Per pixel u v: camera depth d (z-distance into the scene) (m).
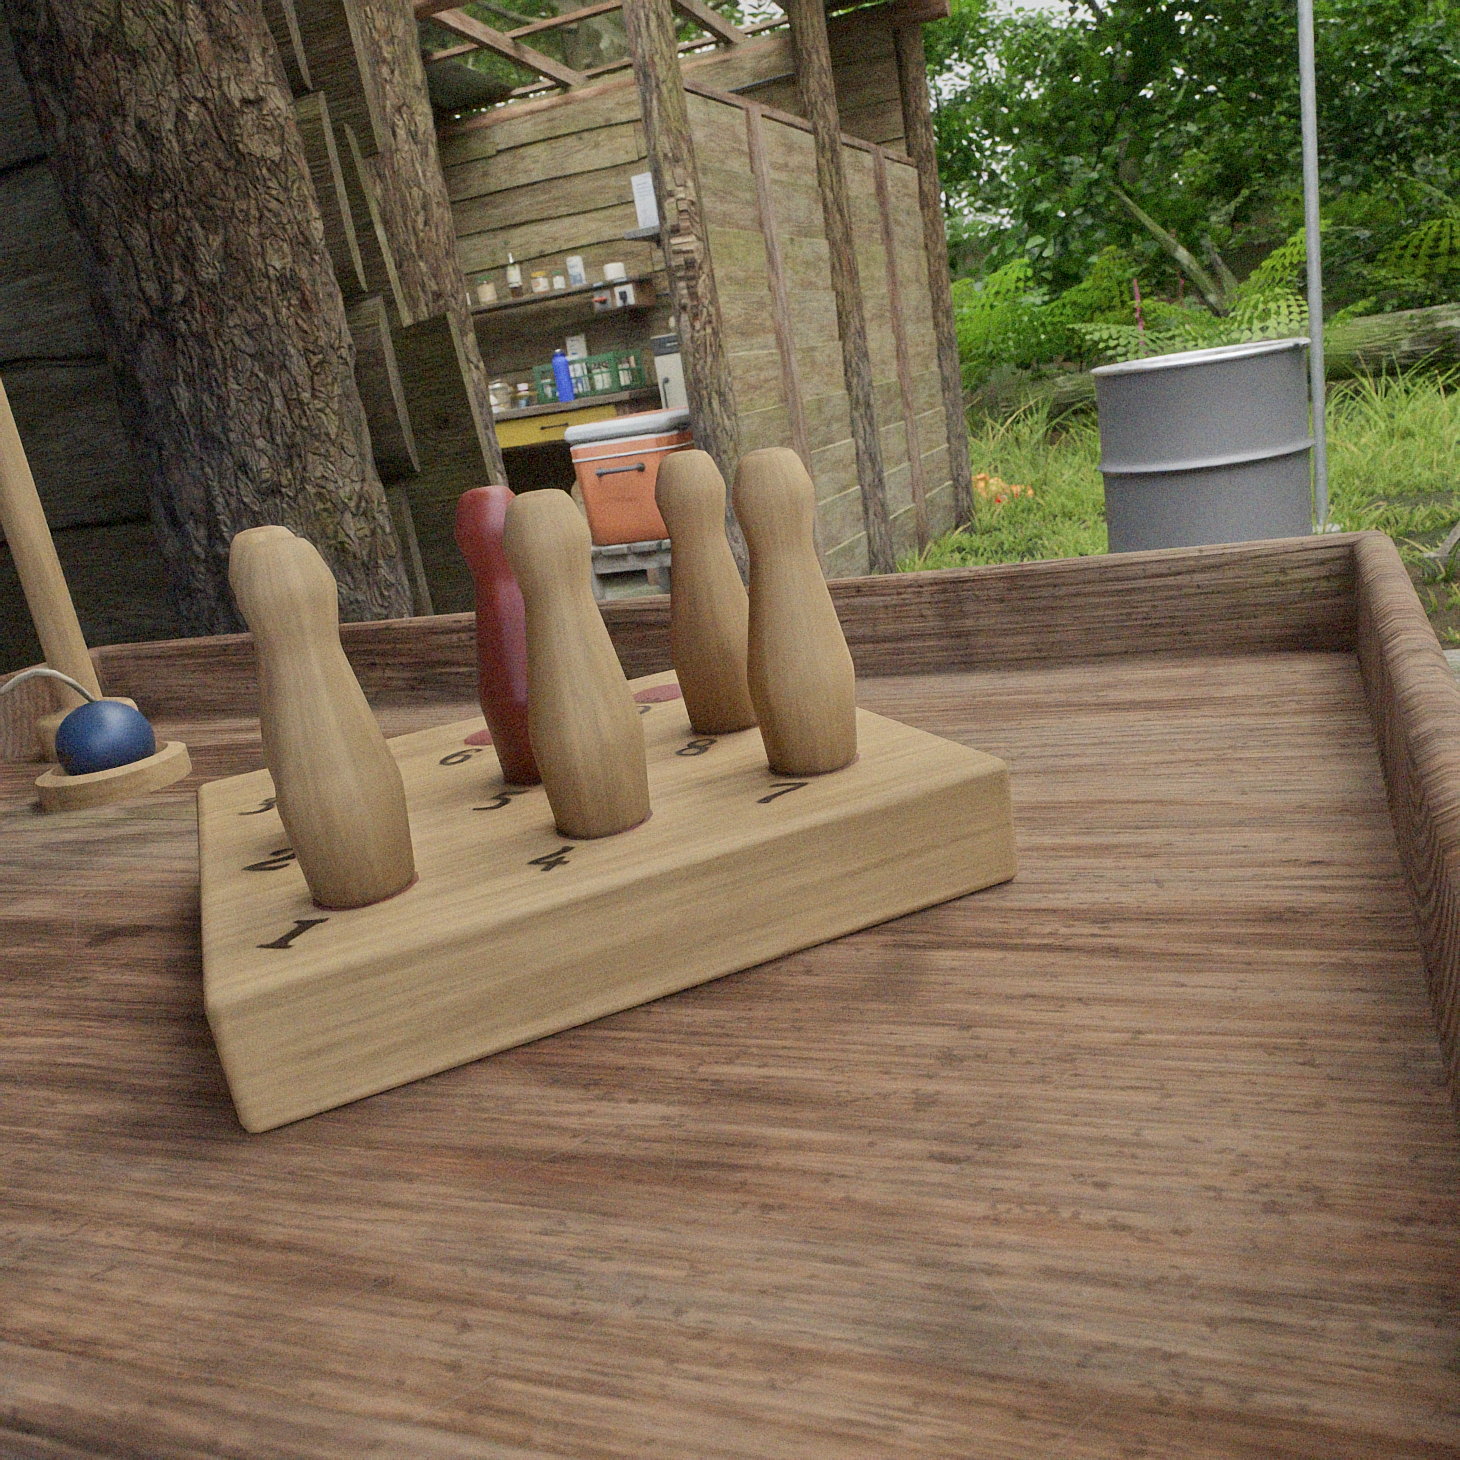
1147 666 0.451
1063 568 0.464
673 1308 0.174
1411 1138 0.184
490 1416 0.161
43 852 0.441
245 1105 0.232
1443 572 3.575
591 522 3.745
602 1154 0.212
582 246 6.031
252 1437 0.112
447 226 2.068
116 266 1.130
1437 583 3.560
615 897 0.252
